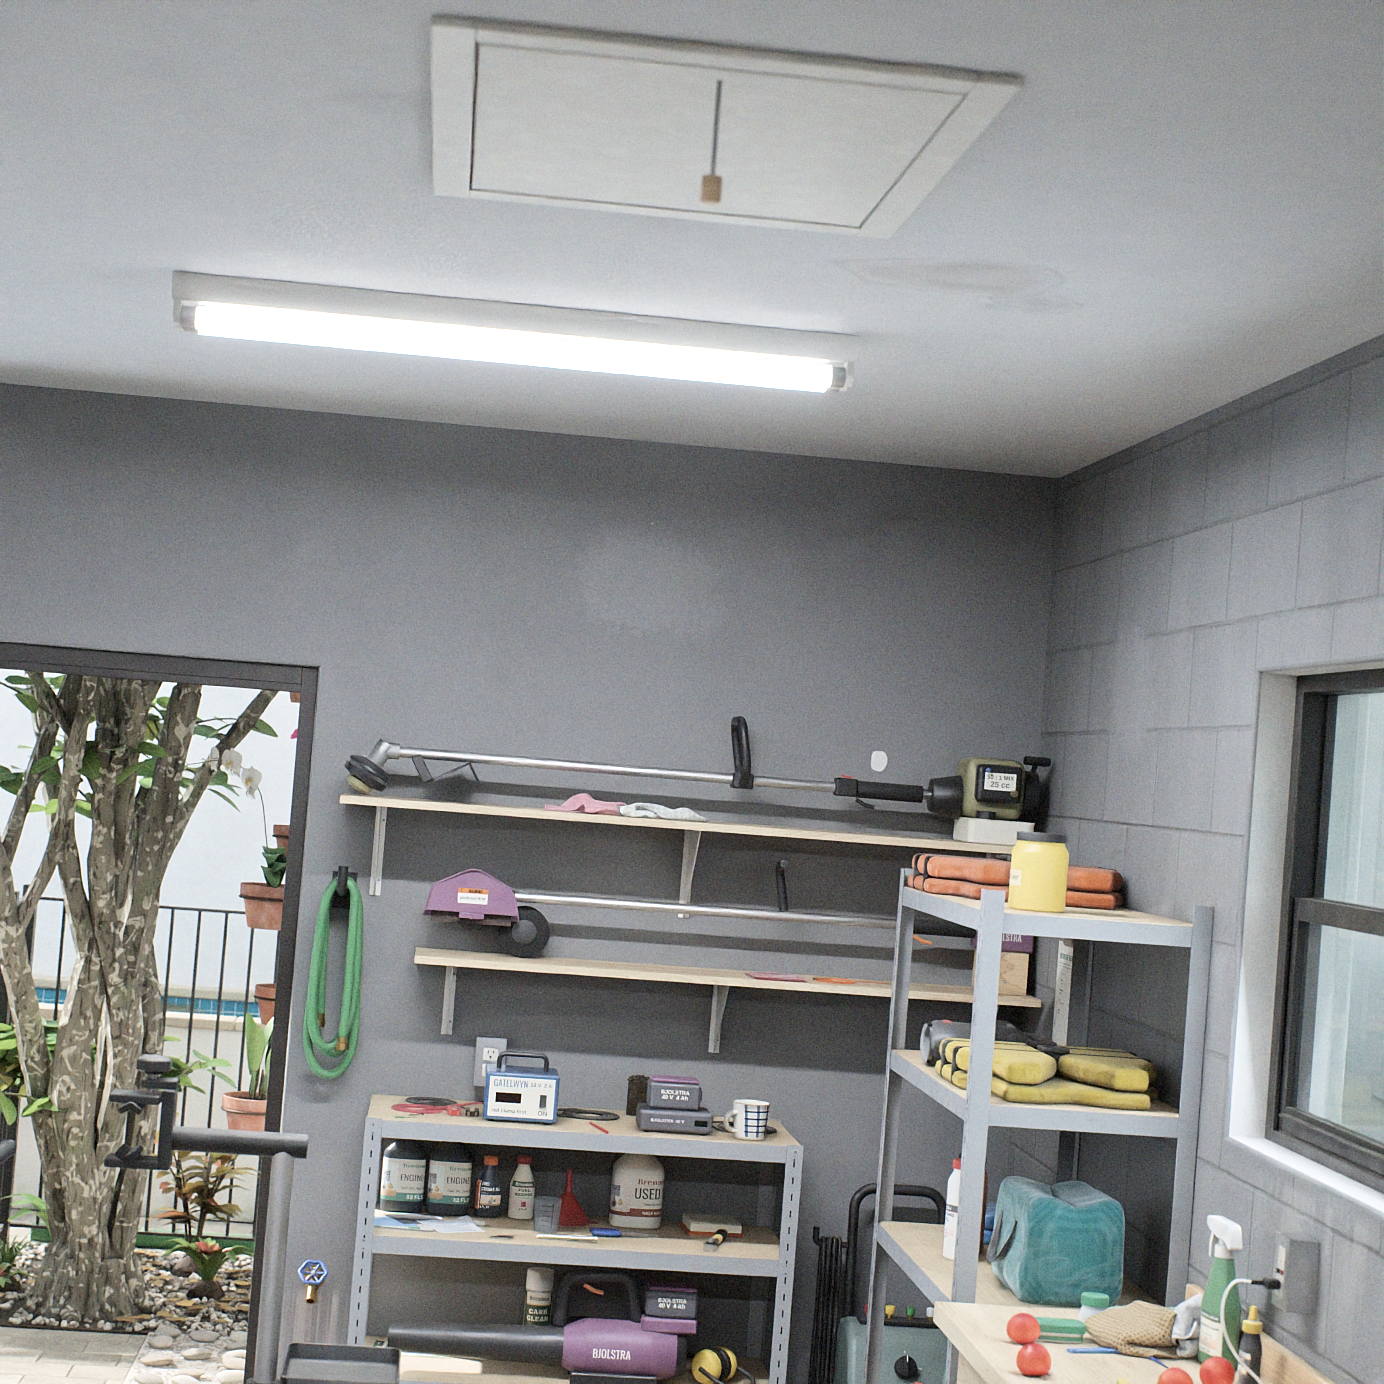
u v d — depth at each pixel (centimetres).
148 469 623.2
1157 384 490.2
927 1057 538.6
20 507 620.1
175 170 370.2
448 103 315.1
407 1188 611.9
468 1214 616.7
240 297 452.7
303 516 626.4
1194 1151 486.0
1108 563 588.4
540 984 629.1
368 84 313.7
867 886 637.3
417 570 628.7
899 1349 607.3
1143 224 356.5
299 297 453.0
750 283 421.4
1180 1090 500.1
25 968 782.2
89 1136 792.8
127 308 495.4
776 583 637.0
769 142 322.0
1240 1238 436.6
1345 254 365.4
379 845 626.0
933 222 365.5
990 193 345.2
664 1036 631.6
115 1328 788.0
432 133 336.0
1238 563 490.3
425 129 334.2
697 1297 593.7
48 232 424.7
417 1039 625.9
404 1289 624.1
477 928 616.7
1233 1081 471.2
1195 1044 486.5
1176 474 538.1
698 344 460.6
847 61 286.0
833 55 285.5
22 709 1099.3
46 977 1087.8
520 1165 617.5
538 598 631.4
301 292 452.9
